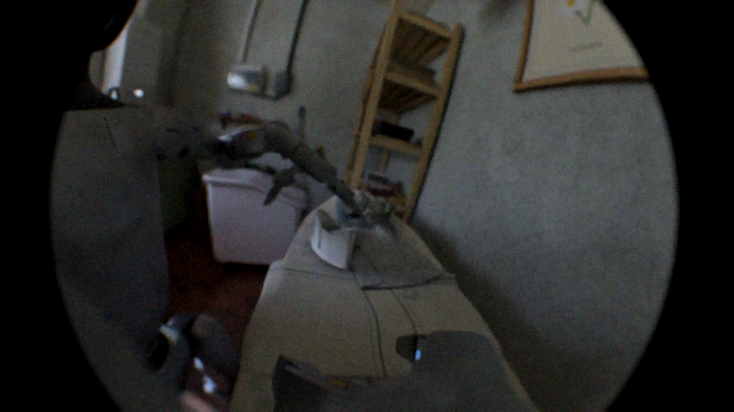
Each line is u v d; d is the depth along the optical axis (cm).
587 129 26.5
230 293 110.0
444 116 92.4
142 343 13.4
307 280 30.3
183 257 121.7
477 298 52.7
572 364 21.0
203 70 142.1
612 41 15.6
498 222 51.0
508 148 50.2
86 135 6.9
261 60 148.8
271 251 129.1
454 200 75.2
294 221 124.9
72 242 6.0
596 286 22.0
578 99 27.8
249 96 160.3
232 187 104.8
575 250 27.9
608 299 19.0
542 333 30.0
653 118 12.2
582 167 28.1
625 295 16.1
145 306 14.7
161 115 17.2
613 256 20.0
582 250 26.4
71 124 5.4
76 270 6.3
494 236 51.6
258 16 130.7
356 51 156.0
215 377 32.6
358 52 156.6
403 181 139.9
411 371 5.6
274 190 31.5
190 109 154.4
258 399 12.9
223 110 161.2
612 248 20.5
